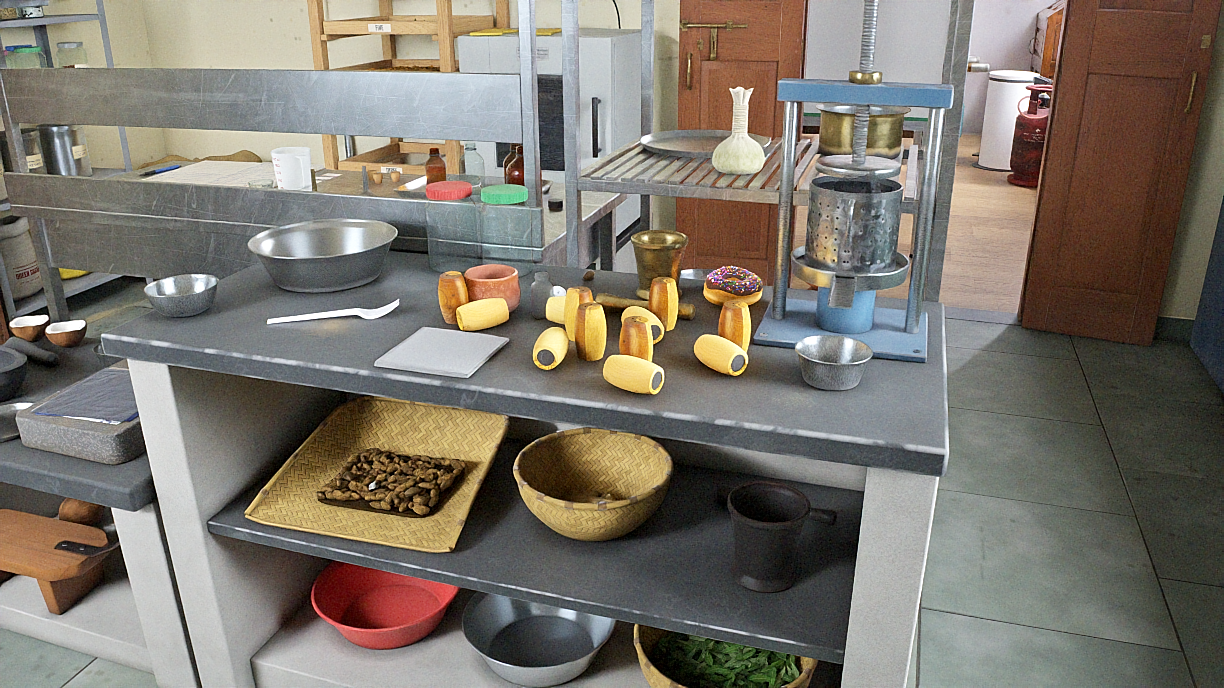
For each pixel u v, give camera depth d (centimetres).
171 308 152.6
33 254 378.4
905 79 435.7
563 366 135.7
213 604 170.6
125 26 445.4
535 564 153.3
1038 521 243.2
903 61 433.0
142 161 466.8
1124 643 197.8
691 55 369.2
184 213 207.2
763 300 162.2
